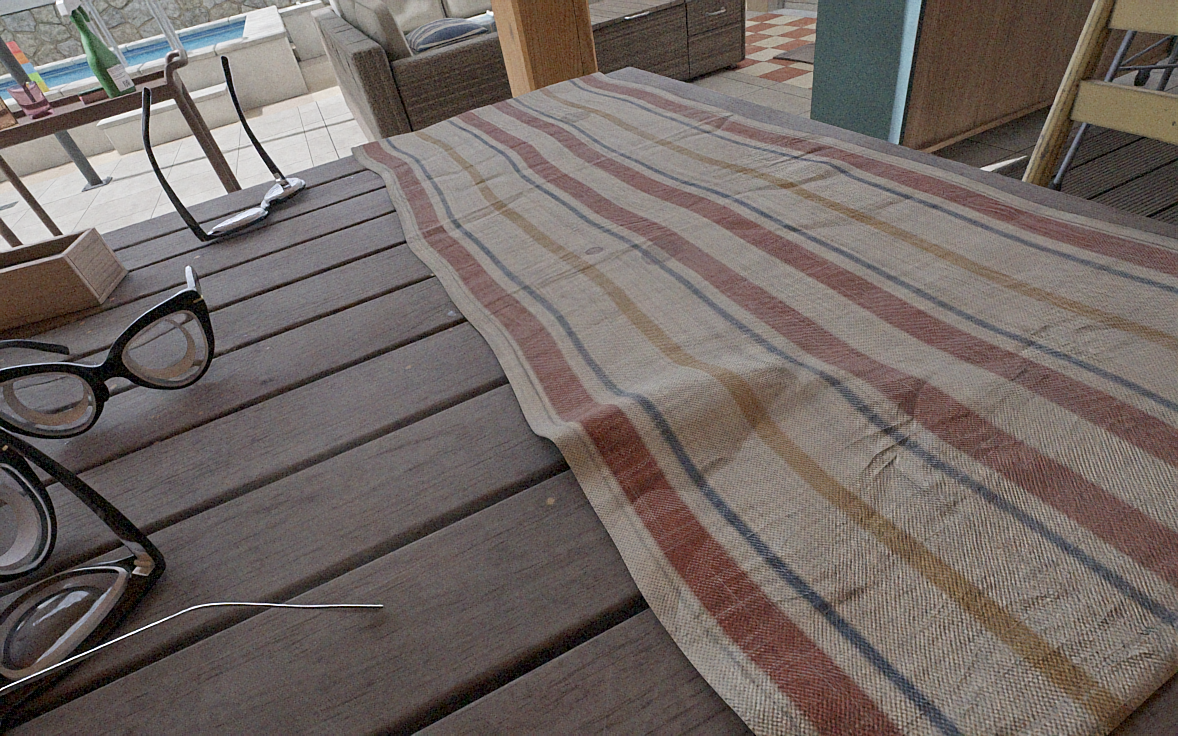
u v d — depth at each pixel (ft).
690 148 1.886
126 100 5.714
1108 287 1.041
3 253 1.828
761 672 0.655
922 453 0.847
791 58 10.853
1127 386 0.871
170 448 1.188
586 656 0.720
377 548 0.907
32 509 1.007
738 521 0.817
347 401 1.200
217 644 0.825
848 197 1.456
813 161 1.631
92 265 1.804
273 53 16.256
